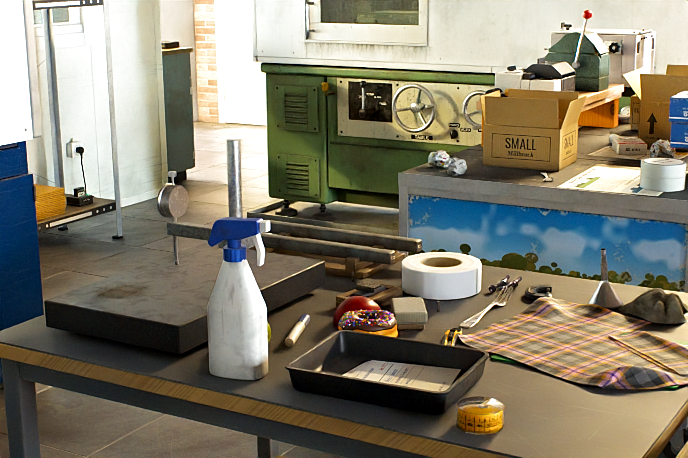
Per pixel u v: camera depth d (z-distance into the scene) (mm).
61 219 5631
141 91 6789
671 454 3329
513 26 5451
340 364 1865
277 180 6378
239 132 9441
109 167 6623
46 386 3983
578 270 3337
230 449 3463
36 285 3917
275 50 6163
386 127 5962
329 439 1713
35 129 3783
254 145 8808
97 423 3666
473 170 3585
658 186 3238
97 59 6439
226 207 6707
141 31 6730
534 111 3540
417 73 5791
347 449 1700
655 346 1915
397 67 5807
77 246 5865
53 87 6052
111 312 1954
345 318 1962
